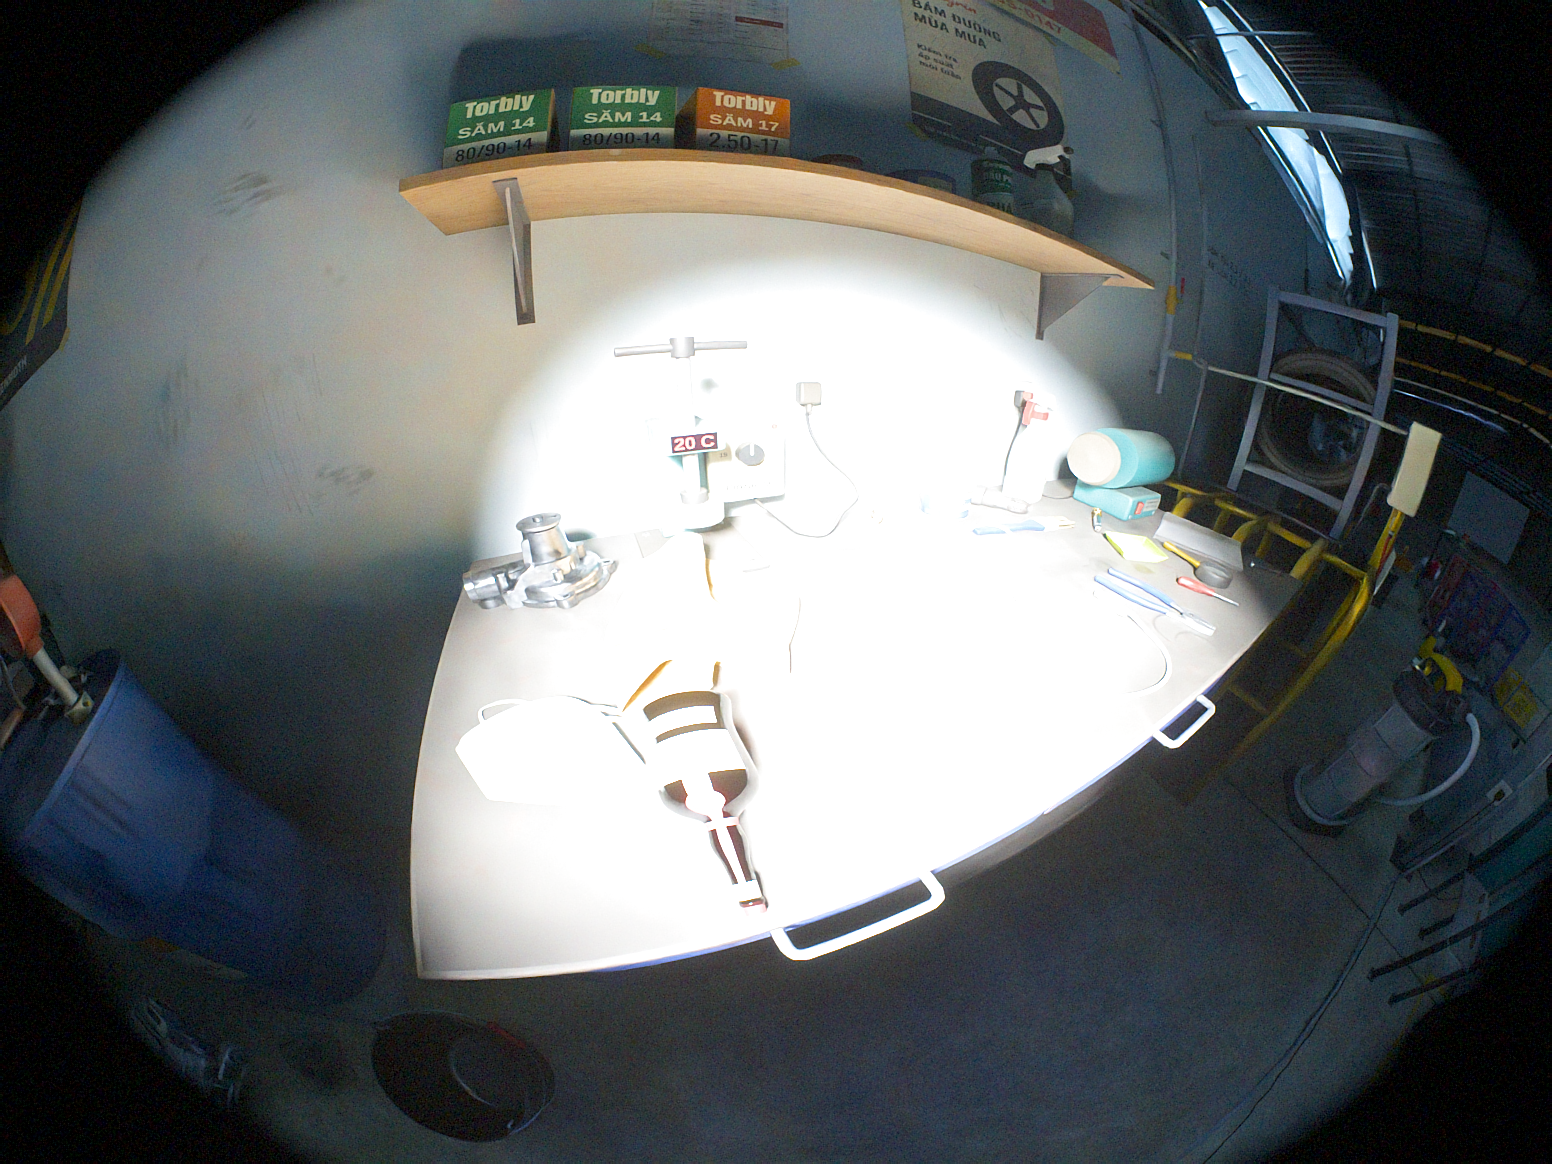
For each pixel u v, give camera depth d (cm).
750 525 69.8
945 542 64.9
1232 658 38.7
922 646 43.7
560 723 32.8
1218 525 111.9
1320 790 70.6
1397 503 45.7
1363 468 63.3
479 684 37.5
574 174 26.0
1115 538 65.7
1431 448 32.2
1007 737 32.8
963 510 71.2
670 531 63.4
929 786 29.2
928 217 43.5
